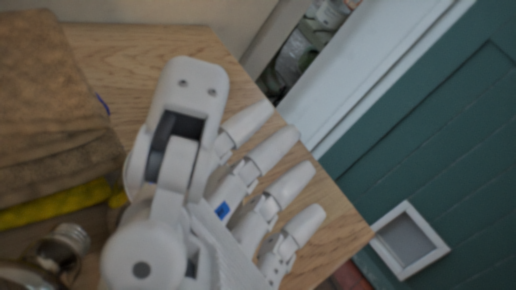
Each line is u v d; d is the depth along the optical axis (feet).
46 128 0.899
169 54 1.557
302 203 1.418
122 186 0.834
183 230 0.367
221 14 1.872
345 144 5.413
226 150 0.676
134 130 1.226
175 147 0.314
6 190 0.825
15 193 0.834
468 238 4.767
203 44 1.727
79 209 0.964
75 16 1.394
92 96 0.992
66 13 1.363
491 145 4.421
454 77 4.500
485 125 4.416
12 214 0.867
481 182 4.554
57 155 0.919
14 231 0.872
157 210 0.318
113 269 0.289
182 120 0.346
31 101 0.915
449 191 4.777
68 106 0.954
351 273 5.551
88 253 0.925
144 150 0.304
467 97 4.464
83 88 0.985
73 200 0.958
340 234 1.421
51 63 0.999
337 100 5.548
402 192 5.114
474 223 4.685
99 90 1.254
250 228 0.642
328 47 5.491
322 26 7.609
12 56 0.966
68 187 0.911
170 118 0.334
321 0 12.094
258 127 0.709
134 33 1.525
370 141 5.199
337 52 5.425
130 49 1.455
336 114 5.550
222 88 0.376
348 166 5.453
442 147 4.723
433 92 4.660
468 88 4.440
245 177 0.691
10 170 0.842
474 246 4.737
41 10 1.064
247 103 1.624
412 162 4.964
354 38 5.247
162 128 0.317
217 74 0.384
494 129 4.373
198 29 1.782
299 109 5.944
